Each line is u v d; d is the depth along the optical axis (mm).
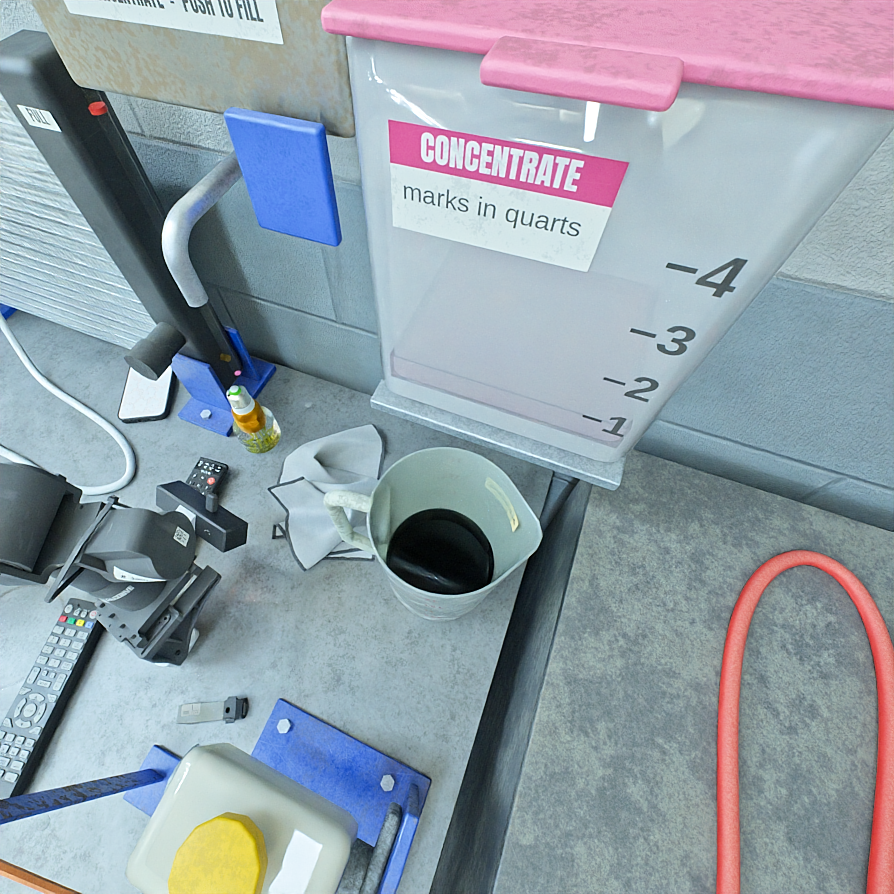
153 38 269
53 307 681
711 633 428
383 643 531
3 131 408
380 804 450
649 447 577
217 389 637
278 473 648
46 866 442
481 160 194
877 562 455
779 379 428
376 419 688
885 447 441
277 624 546
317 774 464
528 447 347
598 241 202
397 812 354
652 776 376
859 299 347
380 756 470
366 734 486
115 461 668
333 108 259
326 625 543
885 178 287
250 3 232
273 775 330
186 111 454
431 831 444
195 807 296
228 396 580
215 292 691
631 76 134
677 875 345
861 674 407
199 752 314
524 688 484
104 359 769
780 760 378
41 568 353
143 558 360
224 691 512
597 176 181
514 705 504
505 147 186
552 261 219
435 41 163
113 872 438
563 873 348
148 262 474
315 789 458
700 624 432
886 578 447
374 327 606
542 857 353
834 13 150
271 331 715
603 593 450
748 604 427
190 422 694
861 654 415
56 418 711
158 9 253
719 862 342
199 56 266
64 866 441
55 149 384
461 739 481
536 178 191
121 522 358
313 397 713
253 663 525
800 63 134
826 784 369
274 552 590
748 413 473
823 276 344
